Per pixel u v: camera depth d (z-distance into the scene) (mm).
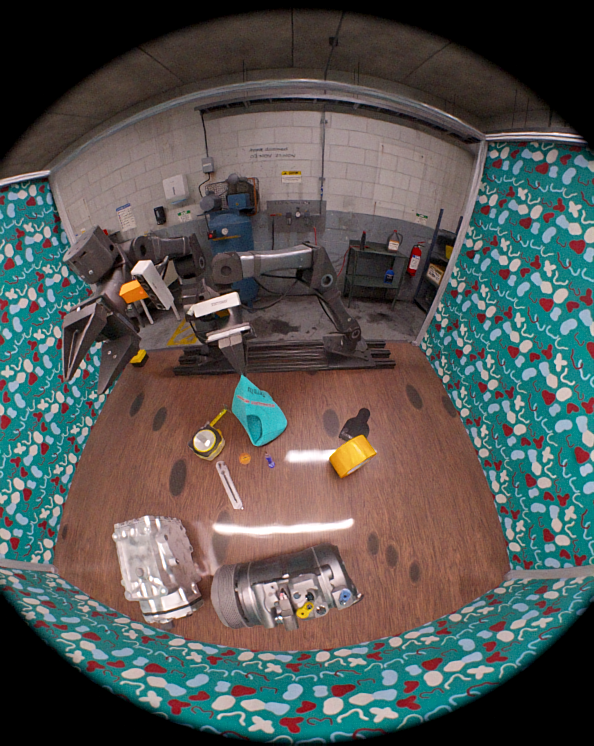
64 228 312
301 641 212
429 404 657
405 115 841
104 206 1385
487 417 480
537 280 264
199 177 1477
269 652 185
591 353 152
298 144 1302
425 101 690
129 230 1758
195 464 512
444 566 303
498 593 183
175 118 844
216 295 385
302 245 427
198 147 1194
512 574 211
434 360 772
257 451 551
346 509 442
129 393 676
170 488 455
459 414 617
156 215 1653
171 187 1420
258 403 496
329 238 2187
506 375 409
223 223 1568
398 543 369
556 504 188
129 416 603
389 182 1580
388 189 1650
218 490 468
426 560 326
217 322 414
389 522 409
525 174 165
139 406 637
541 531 199
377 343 841
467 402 577
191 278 500
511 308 367
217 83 619
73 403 467
